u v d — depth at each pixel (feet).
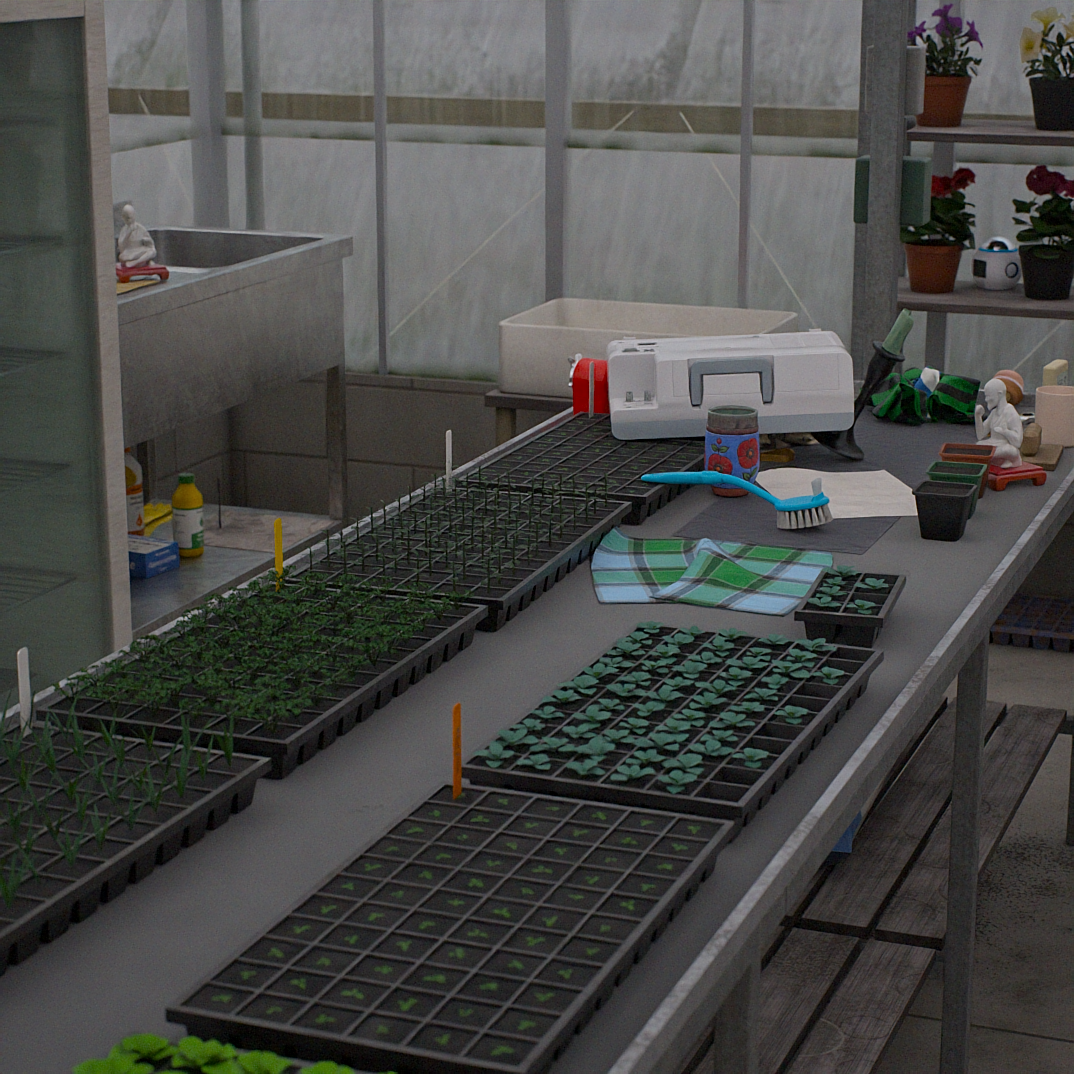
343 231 26.455
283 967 6.254
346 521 19.537
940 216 18.159
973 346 23.740
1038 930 13.257
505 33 27.065
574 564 10.541
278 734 8.024
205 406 17.049
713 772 7.656
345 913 6.607
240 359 17.474
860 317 17.927
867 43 17.428
